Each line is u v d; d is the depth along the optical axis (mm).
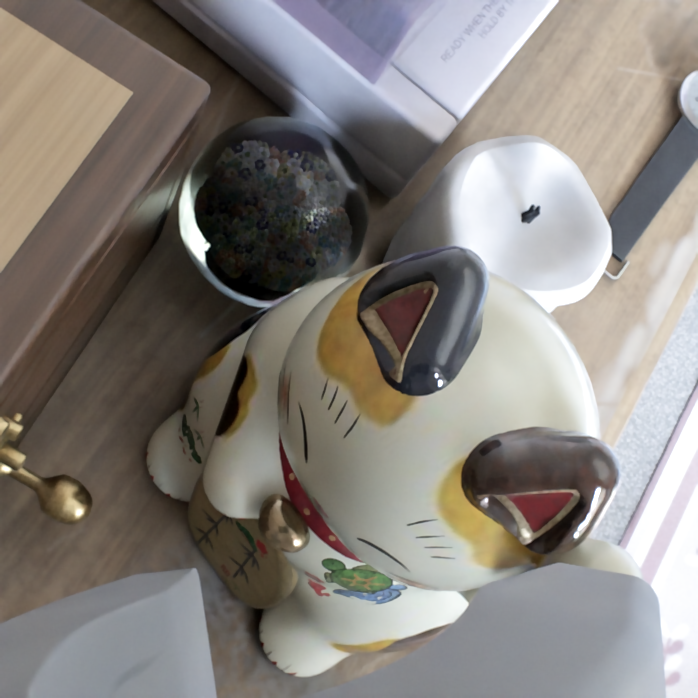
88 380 413
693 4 562
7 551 387
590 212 416
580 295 403
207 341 432
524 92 514
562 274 402
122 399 415
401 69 423
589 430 287
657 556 1500
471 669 123
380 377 273
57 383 397
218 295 439
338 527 297
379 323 278
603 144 519
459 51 432
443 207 402
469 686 119
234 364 375
